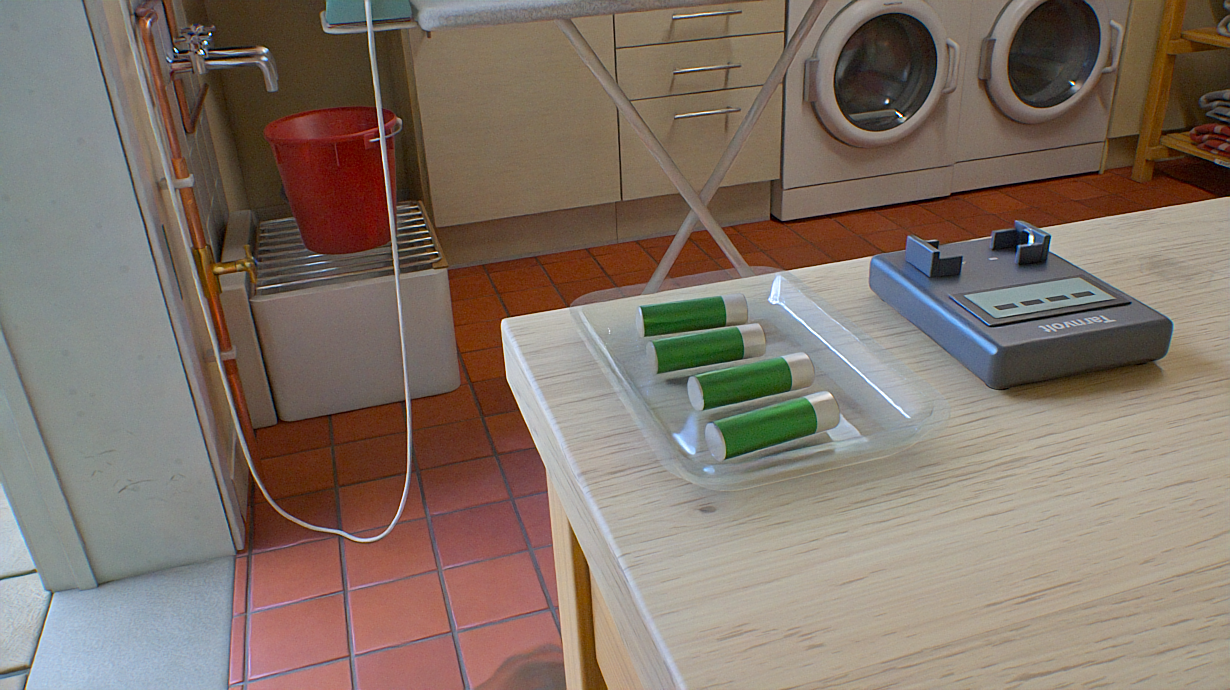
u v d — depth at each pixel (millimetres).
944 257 438
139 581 1636
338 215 2053
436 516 1764
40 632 1540
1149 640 268
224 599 1587
